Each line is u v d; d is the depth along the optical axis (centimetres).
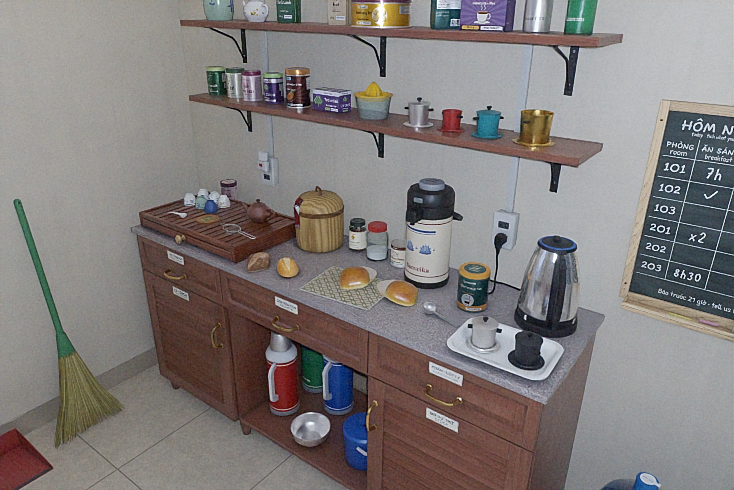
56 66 213.9
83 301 246.9
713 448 165.4
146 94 246.5
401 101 193.2
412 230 180.5
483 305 171.6
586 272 172.1
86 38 220.2
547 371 140.8
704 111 138.3
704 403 162.9
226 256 204.0
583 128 159.1
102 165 238.4
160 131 256.6
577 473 197.6
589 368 181.8
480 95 174.9
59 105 218.3
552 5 143.6
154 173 259.5
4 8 195.5
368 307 173.6
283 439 223.4
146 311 275.0
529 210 177.1
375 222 205.3
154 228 228.9
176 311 237.1
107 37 226.7
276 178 242.2
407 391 165.5
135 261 263.0
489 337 151.1
